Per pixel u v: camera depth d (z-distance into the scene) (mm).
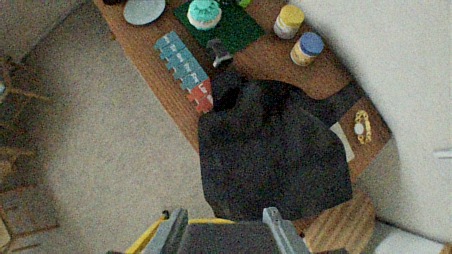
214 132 417
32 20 1113
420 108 350
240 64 464
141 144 1260
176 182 1241
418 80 320
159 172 1243
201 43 462
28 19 1074
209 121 402
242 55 468
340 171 438
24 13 1006
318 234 639
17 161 1163
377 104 470
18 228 1078
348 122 461
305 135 413
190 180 1248
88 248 1125
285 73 468
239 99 389
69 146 1221
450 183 347
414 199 514
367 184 753
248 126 409
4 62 860
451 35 207
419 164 431
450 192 356
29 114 1225
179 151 1270
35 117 1227
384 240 680
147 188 1223
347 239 641
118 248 1147
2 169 810
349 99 468
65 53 1314
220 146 433
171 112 439
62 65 1299
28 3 975
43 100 1250
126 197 1204
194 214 1219
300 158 423
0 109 1204
